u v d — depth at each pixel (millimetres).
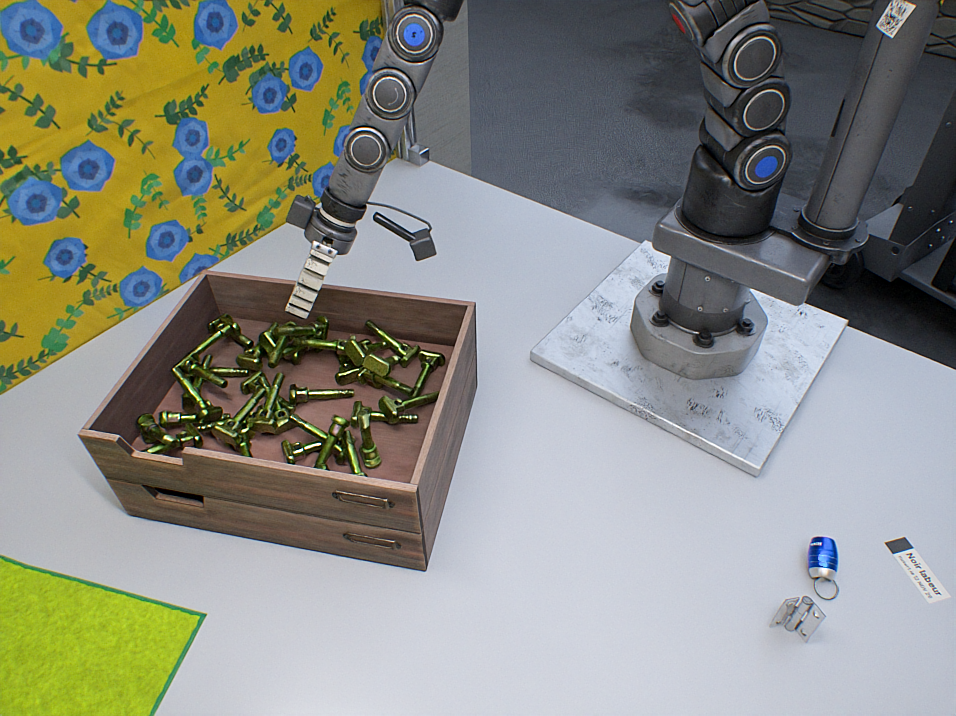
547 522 749
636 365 890
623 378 874
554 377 902
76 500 778
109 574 712
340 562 719
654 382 869
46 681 632
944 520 740
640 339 899
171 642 659
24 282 862
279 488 655
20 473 806
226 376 811
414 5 603
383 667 642
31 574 710
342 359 811
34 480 798
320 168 1178
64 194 856
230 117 998
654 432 835
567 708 613
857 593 683
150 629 668
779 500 763
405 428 751
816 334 926
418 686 629
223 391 794
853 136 679
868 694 614
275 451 732
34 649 654
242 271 1075
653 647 650
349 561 720
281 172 1115
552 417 854
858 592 684
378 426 754
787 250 752
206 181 1012
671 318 875
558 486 782
